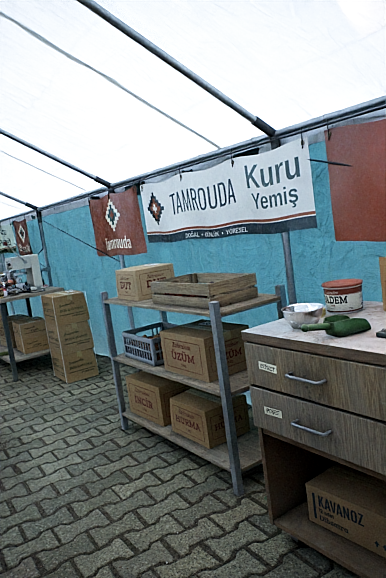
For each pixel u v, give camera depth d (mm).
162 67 2414
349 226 2346
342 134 2273
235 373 2549
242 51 2096
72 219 5279
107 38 2322
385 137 2094
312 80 2150
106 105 2883
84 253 5186
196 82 2356
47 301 4586
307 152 2455
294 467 2002
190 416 2671
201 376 2500
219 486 2439
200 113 2730
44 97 2920
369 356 1406
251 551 1945
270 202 2704
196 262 3559
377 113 2182
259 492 2345
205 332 2563
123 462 2832
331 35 1834
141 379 3111
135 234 4042
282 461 1964
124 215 4125
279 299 2438
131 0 2011
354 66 1981
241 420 2692
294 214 2585
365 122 2239
